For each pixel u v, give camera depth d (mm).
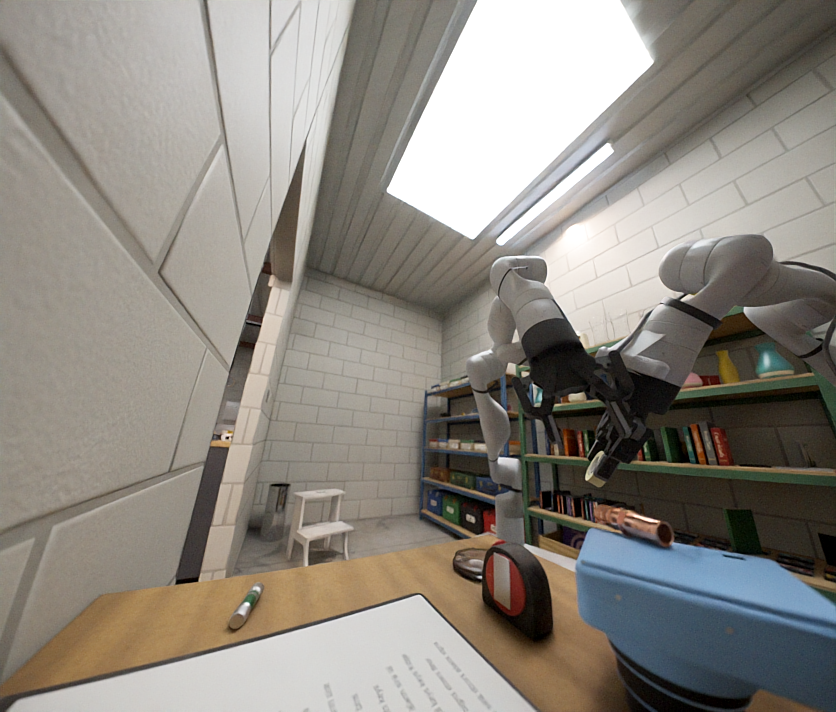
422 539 2444
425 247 2959
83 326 164
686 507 1390
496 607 251
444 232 2753
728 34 1222
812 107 1188
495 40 1327
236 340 607
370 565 339
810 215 1160
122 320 202
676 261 317
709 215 1525
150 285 230
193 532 1421
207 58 223
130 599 226
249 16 274
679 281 321
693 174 1629
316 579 295
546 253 2670
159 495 339
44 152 115
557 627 231
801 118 1219
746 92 1428
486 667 180
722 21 1171
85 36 117
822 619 102
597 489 1827
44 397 145
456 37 1318
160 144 196
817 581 793
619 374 281
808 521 1026
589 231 2265
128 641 180
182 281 287
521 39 1315
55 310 141
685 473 1135
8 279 113
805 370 1110
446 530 2738
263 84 375
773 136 1309
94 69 127
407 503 3319
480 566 328
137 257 206
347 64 1461
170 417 330
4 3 84
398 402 3616
